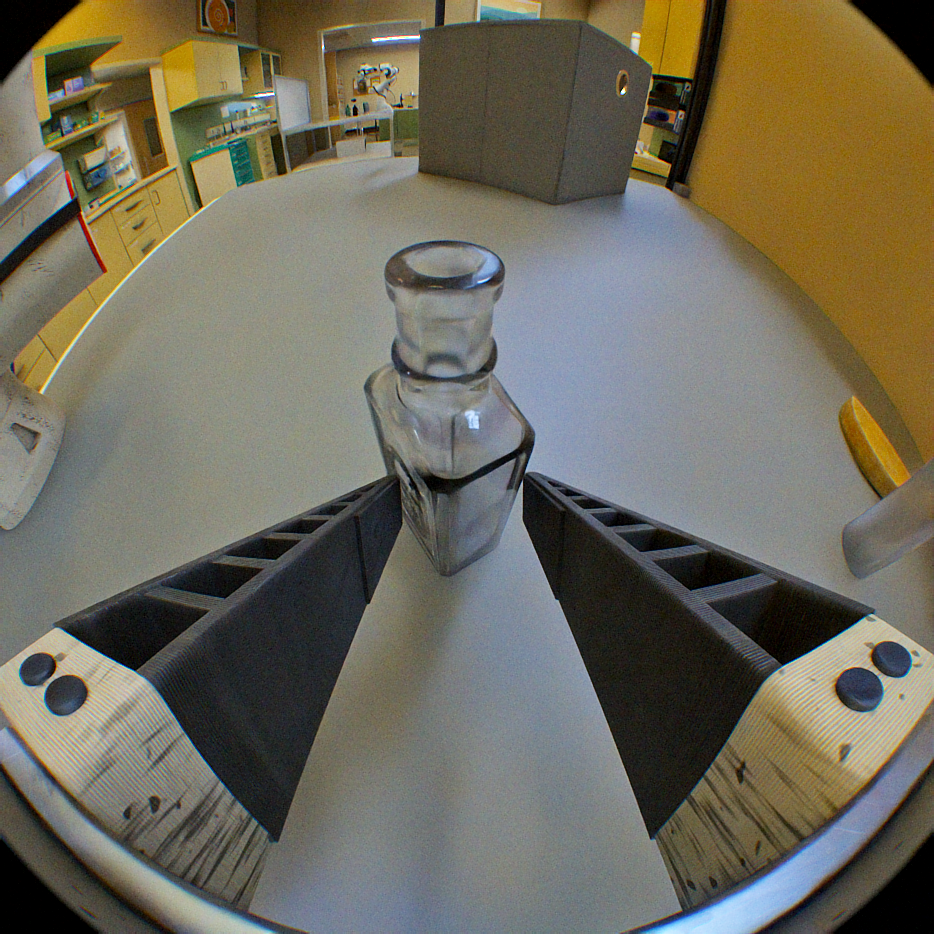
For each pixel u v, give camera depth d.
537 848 0.087
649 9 0.462
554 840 0.089
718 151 0.521
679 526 0.174
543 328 0.260
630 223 0.447
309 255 0.330
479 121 0.406
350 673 0.131
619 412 0.217
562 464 0.193
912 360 0.227
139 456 0.183
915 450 0.237
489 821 0.096
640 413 0.218
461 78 0.350
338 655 0.053
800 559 0.160
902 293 0.211
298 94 2.617
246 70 1.868
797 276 0.456
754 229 0.529
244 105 2.375
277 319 0.261
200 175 1.989
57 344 0.755
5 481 0.116
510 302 0.278
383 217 0.392
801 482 0.194
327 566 0.053
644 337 0.266
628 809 0.095
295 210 0.436
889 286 0.236
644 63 0.293
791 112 0.245
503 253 0.332
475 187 0.489
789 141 0.303
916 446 0.241
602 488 0.186
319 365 0.230
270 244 0.358
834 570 0.154
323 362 0.231
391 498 0.102
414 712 0.124
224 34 1.140
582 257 0.343
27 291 0.091
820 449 0.214
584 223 0.415
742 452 0.205
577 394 0.223
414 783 0.106
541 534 0.088
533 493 0.098
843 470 0.203
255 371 0.226
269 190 0.552
